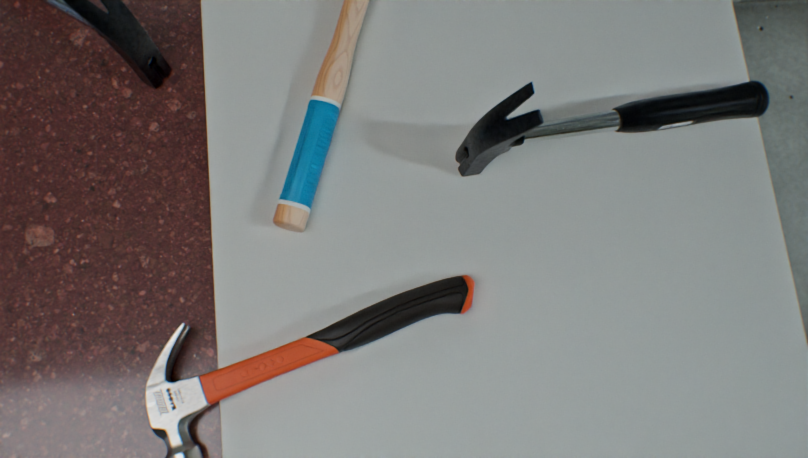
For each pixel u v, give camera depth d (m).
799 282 1.661
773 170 1.719
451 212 0.856
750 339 0.831
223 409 0.801
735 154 0.880
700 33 0.914
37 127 0.865
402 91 0.887
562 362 0.820
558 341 0.826
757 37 1.794
